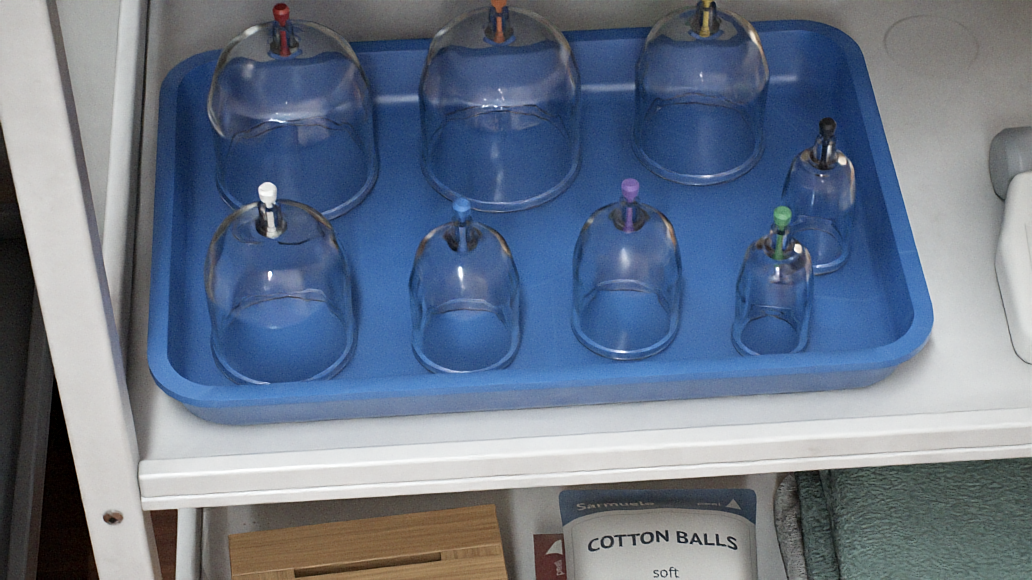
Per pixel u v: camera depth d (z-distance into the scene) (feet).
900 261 3.145
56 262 2.661
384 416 3.074
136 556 3.047
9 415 4.313
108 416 2.851
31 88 2.478
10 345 4.436
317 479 2.985
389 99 3.498
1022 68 3.571
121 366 2.864
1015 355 3.156
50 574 4.754
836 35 3.473
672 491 3.902
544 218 3.336
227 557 4.040
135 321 3.206
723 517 3.804
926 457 3.045
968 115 3.496
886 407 3.092
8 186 4.762
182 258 3.234
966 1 3.685
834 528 3.729
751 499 3.889
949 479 3.726
